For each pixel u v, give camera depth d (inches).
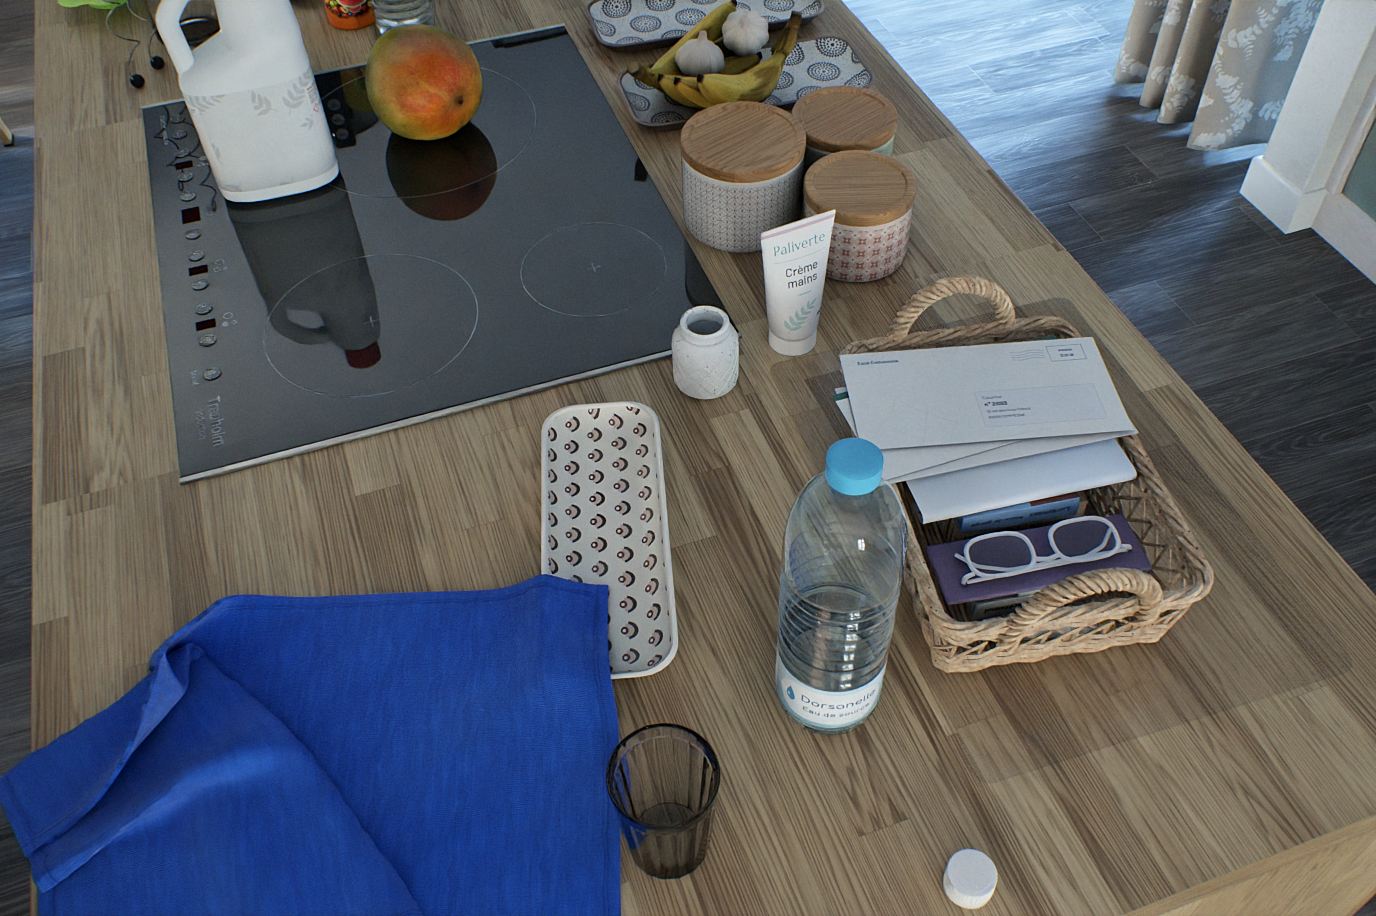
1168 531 40.04
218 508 41.45
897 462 37.66
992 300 41.10
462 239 50.68
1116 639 36.45
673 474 42.08
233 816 33.34
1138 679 36.37
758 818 33.68
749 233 48.95
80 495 41.96
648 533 39.93
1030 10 131.63
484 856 32.95
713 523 40.62
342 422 43.81
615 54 60.46
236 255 50.26
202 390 45.04
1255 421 90.96
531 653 36.47
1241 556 39.31
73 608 38.81
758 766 34.72
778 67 56.04
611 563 39.28
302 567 39.72
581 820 33.58
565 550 39.58
